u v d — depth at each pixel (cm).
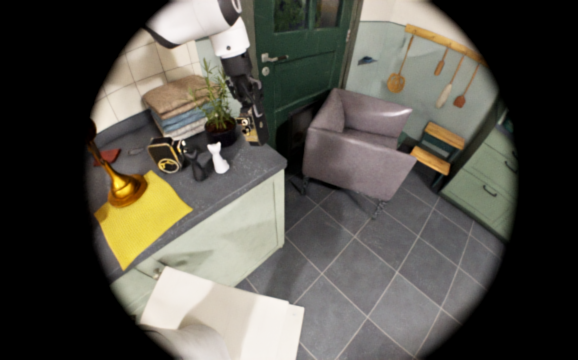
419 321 111.7
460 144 169.1
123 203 52.6
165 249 53.3
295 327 107.7
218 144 58.3
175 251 58.2
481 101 153.9
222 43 39.8
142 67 67.7
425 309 116.7
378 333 107.6
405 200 177.8
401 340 104.5
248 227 84.5
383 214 166.2
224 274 94.5
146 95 67.7
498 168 127.0
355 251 143.0
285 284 125.1
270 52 108.7
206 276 82.2
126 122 74.0
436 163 180.4
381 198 138.5
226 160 68.9
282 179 80.2
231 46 40.5
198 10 28.1
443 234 155.6
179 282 44.6
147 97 66.8
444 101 174.3
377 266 136.2
